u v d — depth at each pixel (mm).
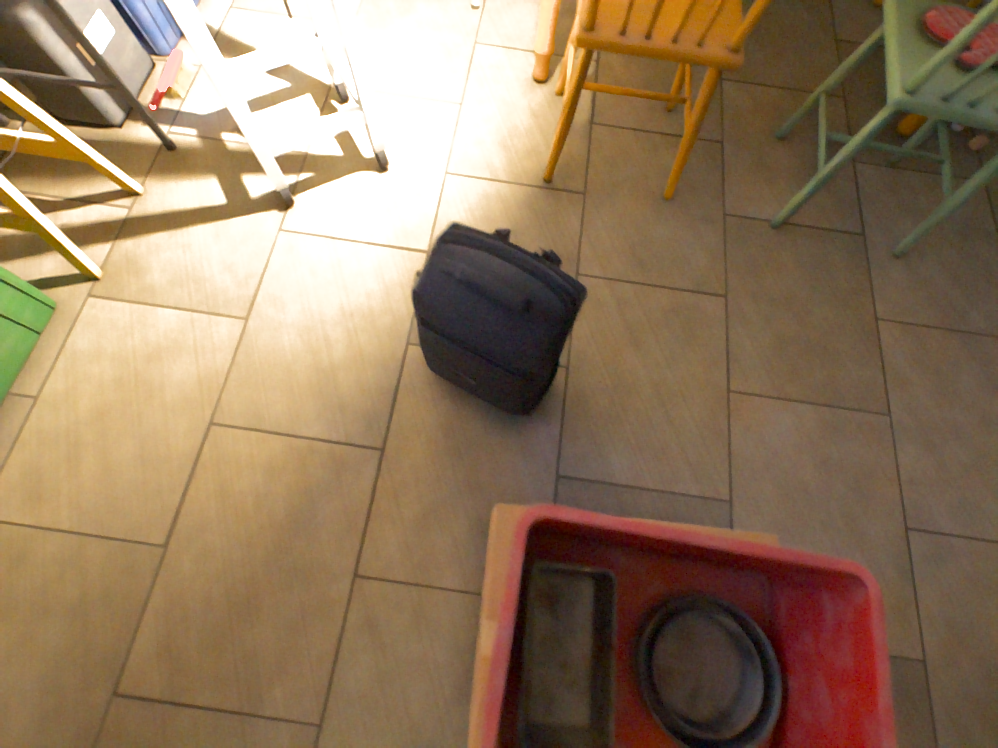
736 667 712
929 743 1011
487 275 777
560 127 1279
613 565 757
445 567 1082
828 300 1367
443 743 971
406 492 1134
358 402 1201
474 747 673
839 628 612
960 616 1099
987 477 1213
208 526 1089
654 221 1431
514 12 1709
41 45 1198
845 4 1810
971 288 1403
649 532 589
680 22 996
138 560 1058
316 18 1274
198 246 1330
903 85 1032
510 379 855
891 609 1096
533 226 1405
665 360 1280
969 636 1085
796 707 655
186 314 1260
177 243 1330
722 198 1472
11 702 960
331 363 1233
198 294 1281
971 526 1169
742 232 1433
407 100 1547
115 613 1022
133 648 1002
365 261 1339
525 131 1525
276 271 1315
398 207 1404
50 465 1116
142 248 1320
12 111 1457
